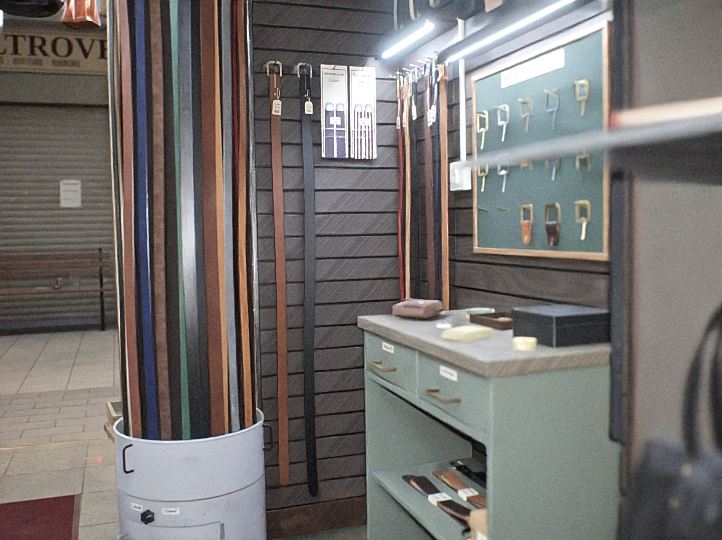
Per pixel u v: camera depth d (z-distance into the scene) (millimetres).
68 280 7708
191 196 1799
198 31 1809
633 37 983
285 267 2296
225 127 1843
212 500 1833
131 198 1812
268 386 2295
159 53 1789
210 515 1832
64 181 7641
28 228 7543
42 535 2344
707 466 724
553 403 1294
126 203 1820
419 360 1547
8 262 7492
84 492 2752
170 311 1838
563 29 1532
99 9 7538
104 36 7649
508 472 1268
